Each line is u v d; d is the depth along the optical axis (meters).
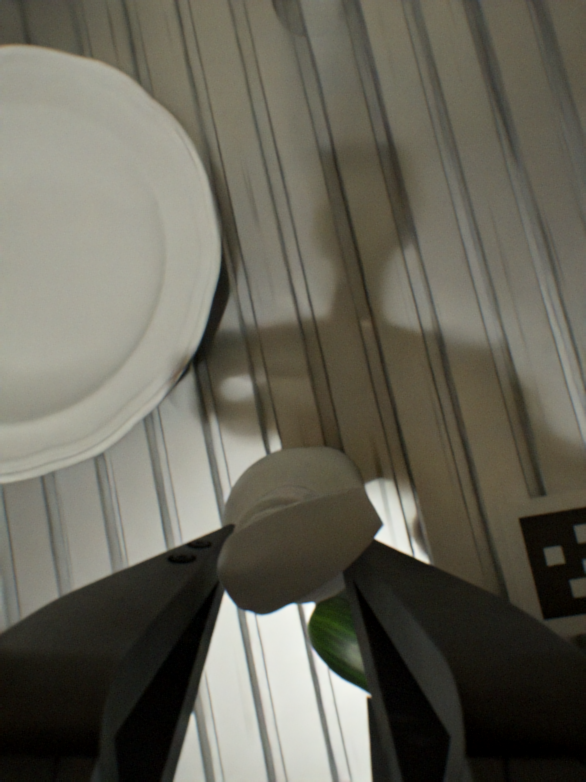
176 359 0.255
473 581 0.275
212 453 0.304
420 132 0.302
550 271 0.289
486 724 0.063
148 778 0.087
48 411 0.273
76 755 0.062
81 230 0.308
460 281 0.291
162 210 0.271
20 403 0.286
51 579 0.300
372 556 0.111
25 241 0.311
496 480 0.279
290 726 0.278
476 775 0.061
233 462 0.295
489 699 0.064
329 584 0.150
